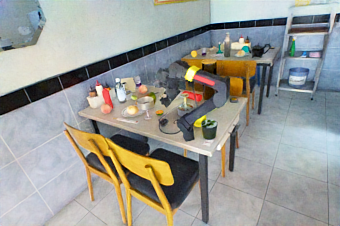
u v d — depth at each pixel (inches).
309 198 57.53
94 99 63.30
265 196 60.13
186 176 48.39
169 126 48.94
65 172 64.91
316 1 99.76
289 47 115.68
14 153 51.41
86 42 62.70
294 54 107.68
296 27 109.31
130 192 51.65
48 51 53.88
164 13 92.25
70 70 59.78
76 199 69.04
